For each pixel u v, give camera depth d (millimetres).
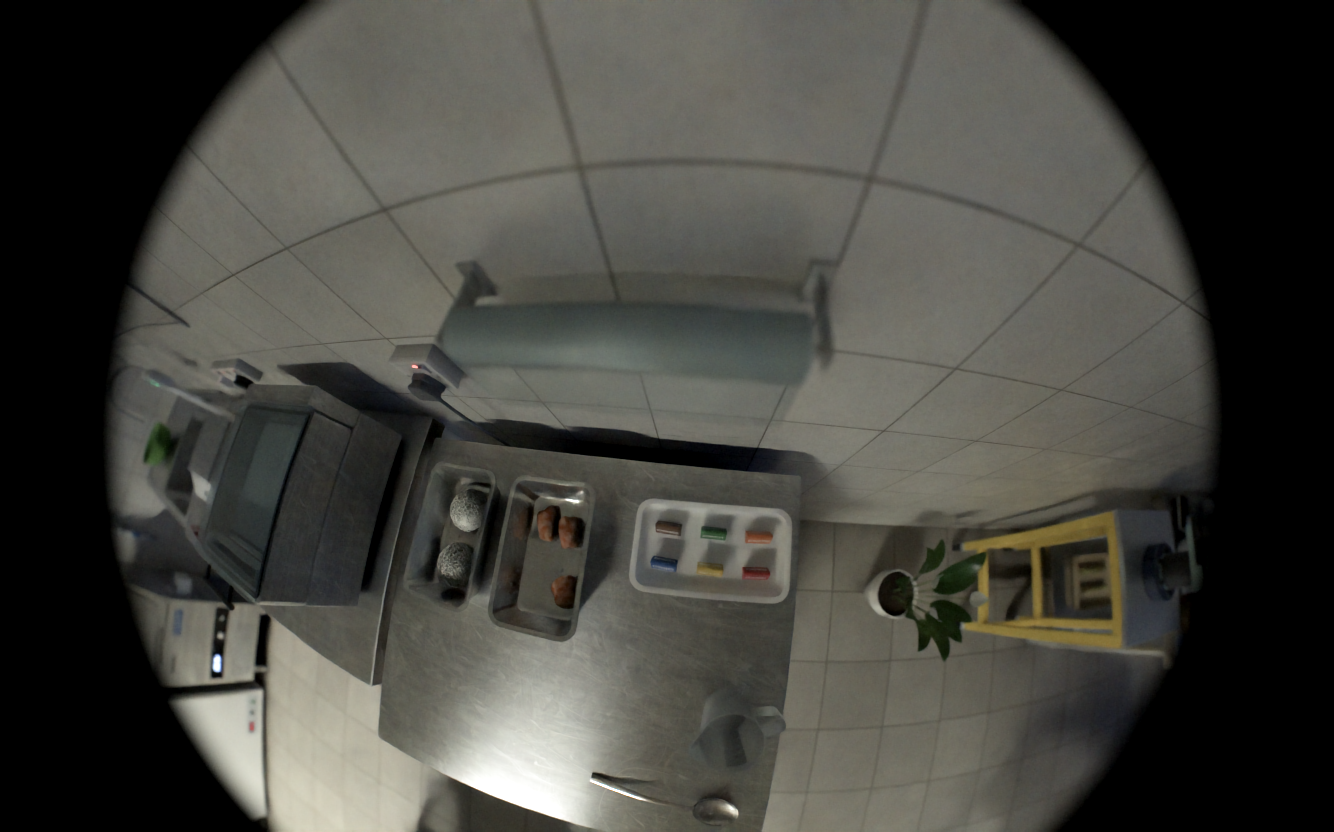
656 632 535
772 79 135
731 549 572
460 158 192
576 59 134
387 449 661
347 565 547
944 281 235
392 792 1034
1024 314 234
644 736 469
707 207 225
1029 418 392
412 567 549
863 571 1320
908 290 256
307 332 430
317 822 888
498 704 500
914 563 1299
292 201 200
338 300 351
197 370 680
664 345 235
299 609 579
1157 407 259
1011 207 155
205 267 254
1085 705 840
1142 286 144
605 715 487
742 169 193
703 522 593
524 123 171
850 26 98
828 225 219
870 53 108
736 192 210
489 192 222
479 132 174
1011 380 327
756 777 425
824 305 247
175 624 748
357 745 1128
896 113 133
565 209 238
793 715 1134
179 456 897
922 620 924
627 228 252
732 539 578
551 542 605
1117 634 433
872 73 117
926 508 1011
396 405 727
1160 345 178
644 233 255
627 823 406
